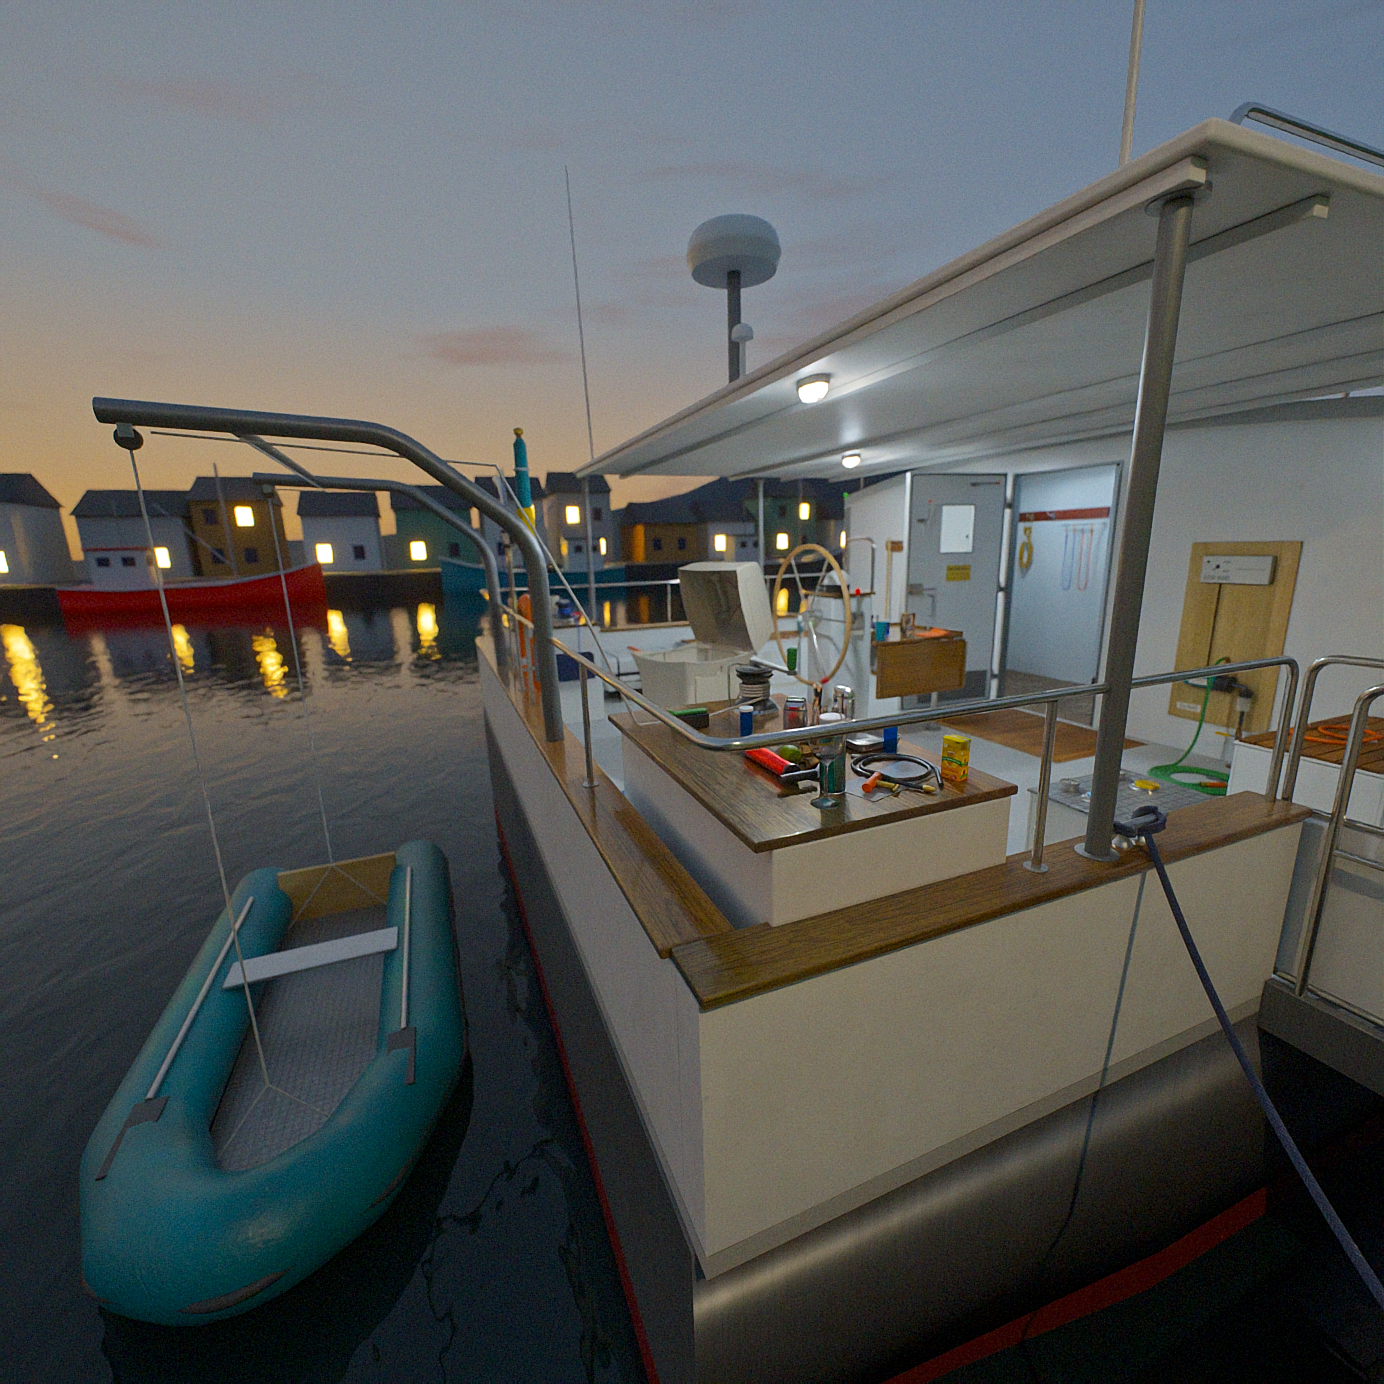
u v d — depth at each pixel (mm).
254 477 3741
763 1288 1464
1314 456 3461
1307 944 1876
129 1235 2075
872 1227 1553
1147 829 1662
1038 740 4533
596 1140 2458
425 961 3511
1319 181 1323
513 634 5124
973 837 1529
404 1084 2674
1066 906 1526
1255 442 3696
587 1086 2518
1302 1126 2351
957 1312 1877
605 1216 2443
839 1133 1380
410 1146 2515
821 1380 1710
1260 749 2886
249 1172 2220
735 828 1371
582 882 2157
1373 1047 1759
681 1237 1427
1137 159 1289
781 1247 1457
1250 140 1209
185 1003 3225
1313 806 2729
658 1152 1582
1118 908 1610
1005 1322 2004
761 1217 1339
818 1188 1389
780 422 3791
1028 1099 1625
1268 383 2943
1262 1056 2074
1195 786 3595
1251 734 3078
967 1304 1877
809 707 2341
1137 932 1664
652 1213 1678
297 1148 2316
